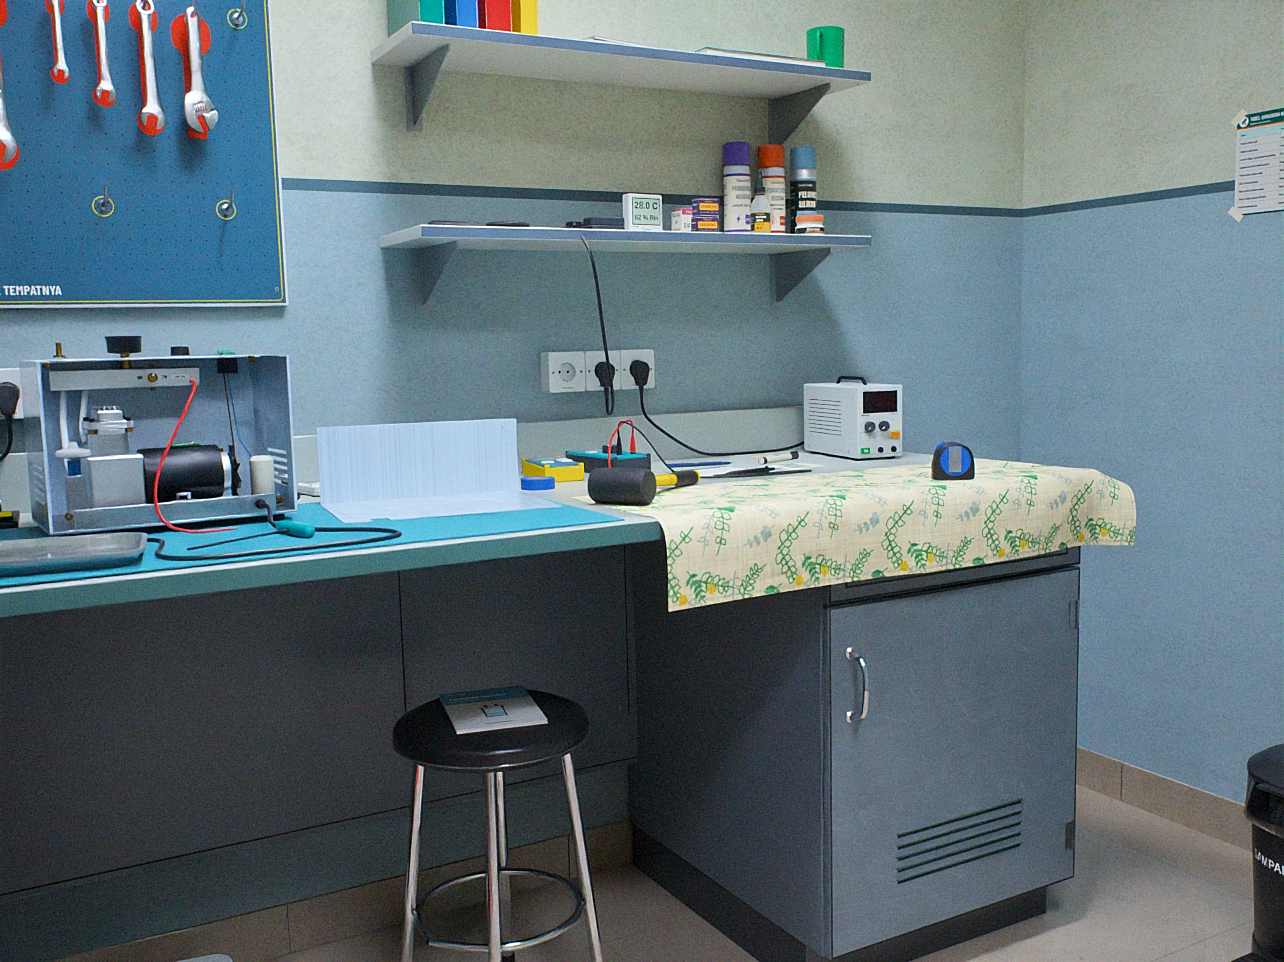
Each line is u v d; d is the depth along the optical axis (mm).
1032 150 3071
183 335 2143
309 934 2352
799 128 2749
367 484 2020
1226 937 2312
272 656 2214
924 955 2270
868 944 2103
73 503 1674
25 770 2029
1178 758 2836
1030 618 2226
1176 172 2716
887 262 2911
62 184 2013
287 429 1829
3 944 2092
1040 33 3019
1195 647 2772
